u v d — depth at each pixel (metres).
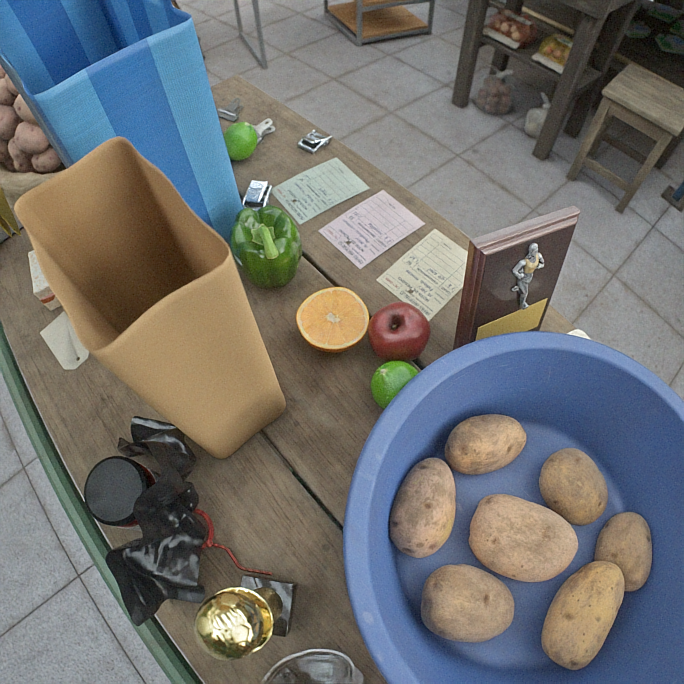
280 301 0.548
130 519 0.364
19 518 1.162
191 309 0.256
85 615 1.043
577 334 0.458
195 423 0.353
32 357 0.526
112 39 0.534
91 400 0.497
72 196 0.309
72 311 0.260
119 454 0.468
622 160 1.769
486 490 0.436
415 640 0.328
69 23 0.481
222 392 0.356
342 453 0.464
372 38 2.176
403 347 0.455
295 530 0.430
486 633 0.339
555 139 1.671
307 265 0.571
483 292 0.402
